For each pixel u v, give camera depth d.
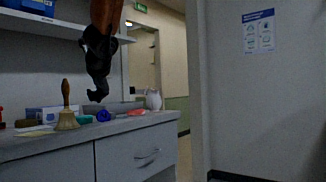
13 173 0.520
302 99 1.943
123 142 0.806
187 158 3.193
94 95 0.695
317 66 1.872
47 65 1.034
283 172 2.051
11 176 0.516
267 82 2.104
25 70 0.957
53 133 0.628
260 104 2.147
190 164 2.938
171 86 4.395
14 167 0.522
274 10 2.048
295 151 1.989
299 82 1.952
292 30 1.969
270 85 2.090
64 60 1.103
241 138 2.266
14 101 0.919
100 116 0.817
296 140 1.981
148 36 9.124
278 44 2.038
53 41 1.061
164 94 4.194
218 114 2.401
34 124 0.790
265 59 2.107
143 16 3.767
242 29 2.220
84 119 0.778
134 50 9.608
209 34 2.429
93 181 0.697
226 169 2.371
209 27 2.426
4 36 0.898
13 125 0.841
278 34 2.035
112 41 0.542
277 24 2.037
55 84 1.062
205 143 2.334
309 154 1.927
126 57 1.433
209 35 2.429
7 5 0.761
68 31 0.971
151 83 9.122
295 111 1.978
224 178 2.380
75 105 0.939
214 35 2.396
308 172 1.936
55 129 0.681
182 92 4.729
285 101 2.021
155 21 4.035
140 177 0.874
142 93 9.425
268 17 2.078
